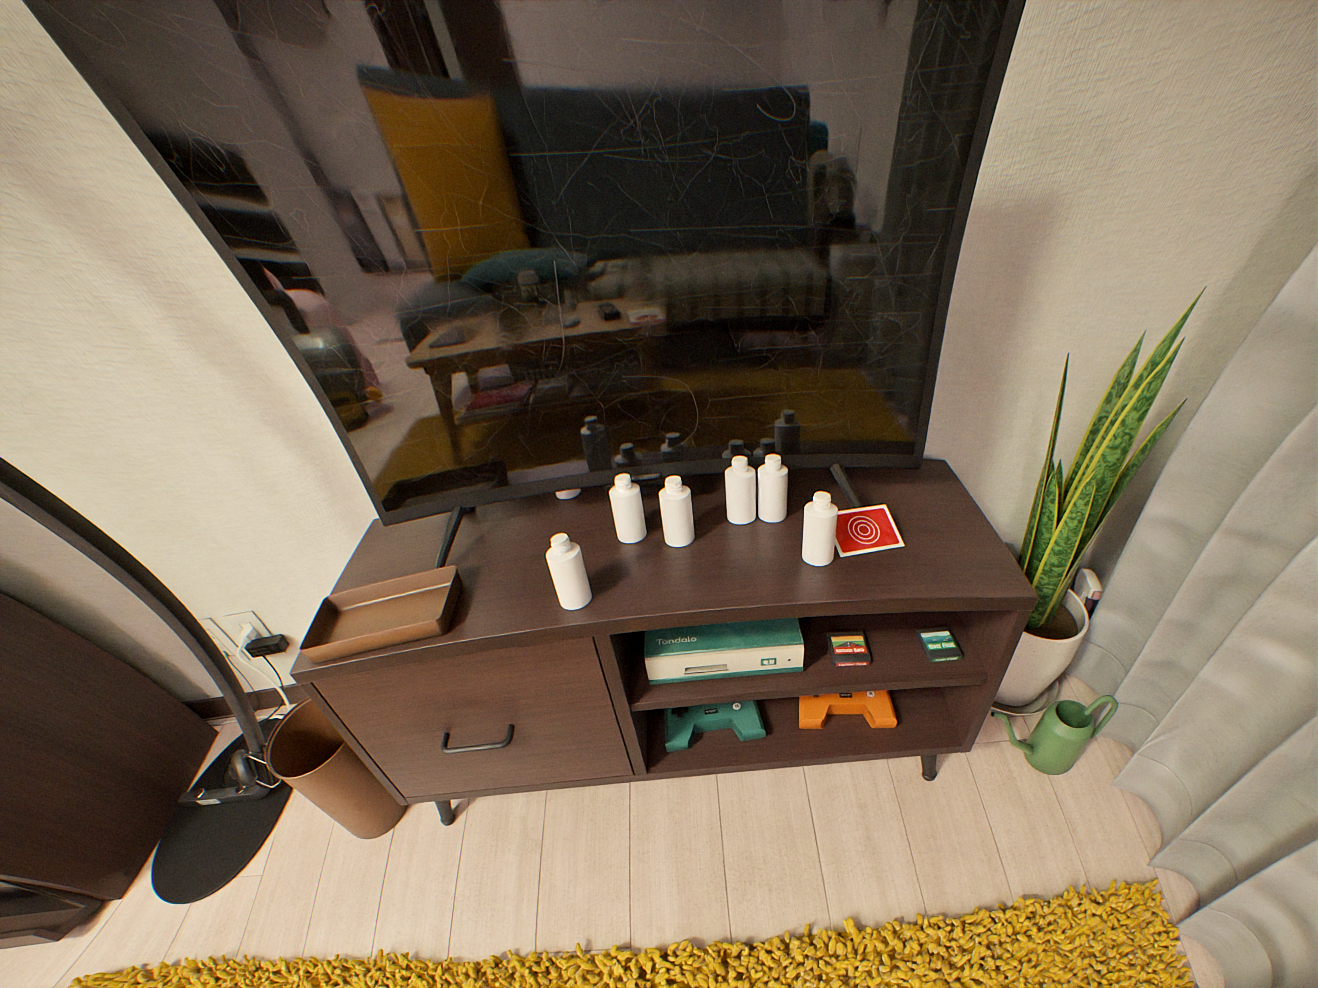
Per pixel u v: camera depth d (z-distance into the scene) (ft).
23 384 2.117
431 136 1.298
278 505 2.546
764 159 1.366
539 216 1.414
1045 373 2.419
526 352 1.724
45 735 2.674
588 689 2.333
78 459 2.308
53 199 1.774
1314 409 1.721
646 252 1.514
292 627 3.219
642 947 2.793
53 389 2.123
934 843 3.068
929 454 2.832
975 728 2.809
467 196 1.372
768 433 2.129
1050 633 3.123
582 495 2.536
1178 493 2.428
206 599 2.928
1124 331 2.257
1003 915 2.744
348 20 1.205
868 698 3.005
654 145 1.329
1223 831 2.478
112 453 2.288
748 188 1.409
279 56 1.237
